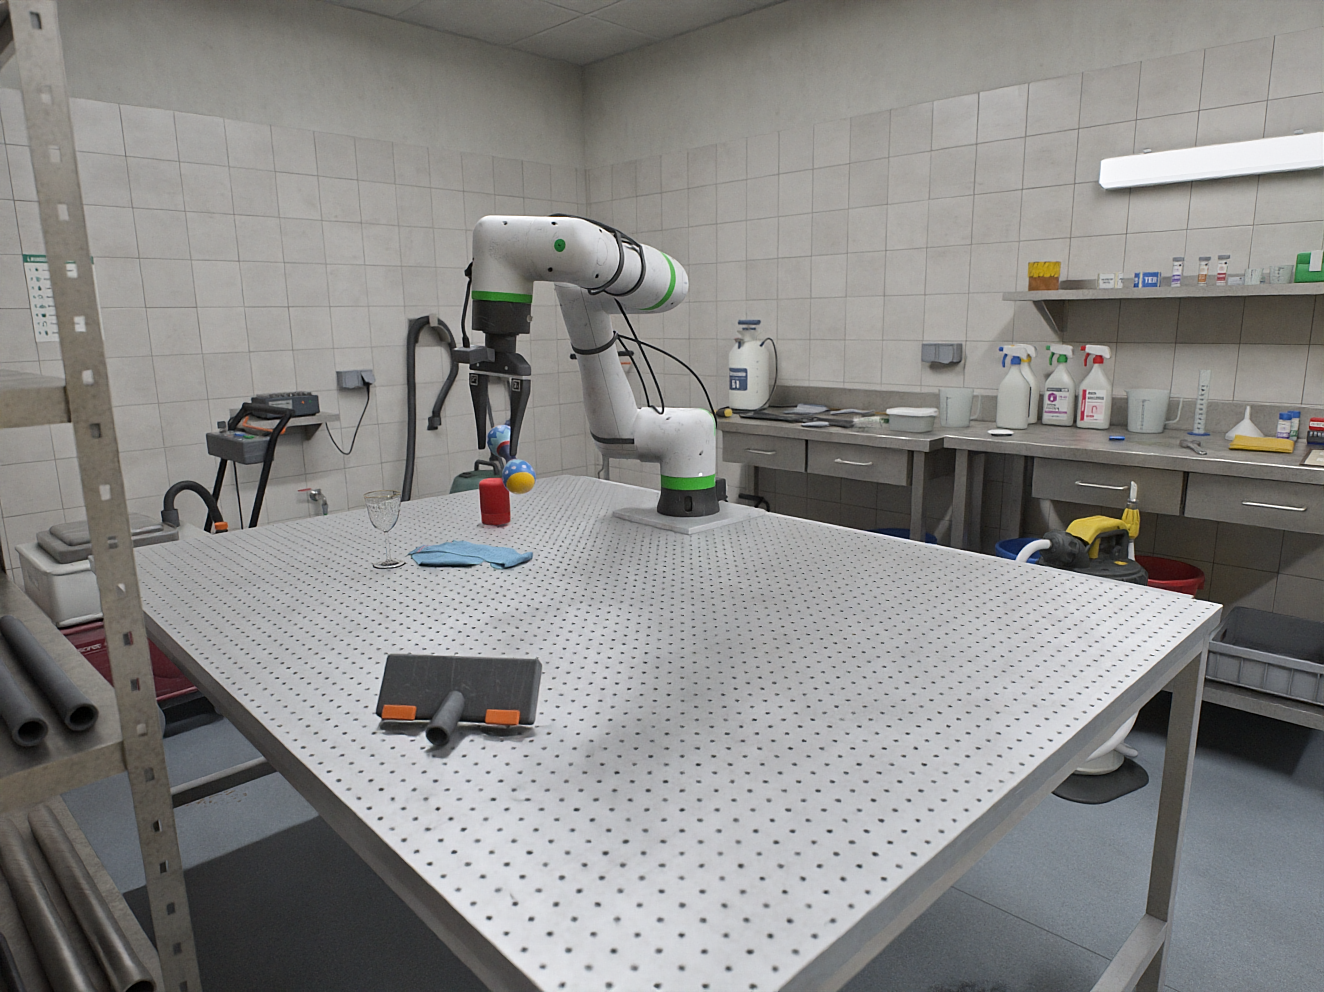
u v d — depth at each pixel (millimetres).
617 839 803
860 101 3415
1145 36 2699
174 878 907
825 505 3846
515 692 1028
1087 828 2147
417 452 4073
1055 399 2931
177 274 3229
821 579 1582
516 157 4254
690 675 1168
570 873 754
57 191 756
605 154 4457
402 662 1062
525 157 4293
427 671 1053
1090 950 1734
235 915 1882
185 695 2711
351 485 3853
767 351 3737
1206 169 2566
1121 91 2771
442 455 4174
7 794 792
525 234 1367
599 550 1806
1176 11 2630
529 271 1391
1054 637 1283
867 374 3592
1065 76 2880
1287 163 2430
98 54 2955
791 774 911
